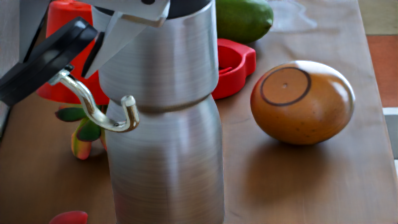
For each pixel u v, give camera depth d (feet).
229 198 2.651
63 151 2.842
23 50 1.786
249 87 3.104
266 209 2.611
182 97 2.125
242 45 3.139
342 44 3.317
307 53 3.271
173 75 2.081
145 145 2.207
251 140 2.868
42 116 2.993
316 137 2.739
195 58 2.079
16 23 3.162
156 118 2.171
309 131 2.712
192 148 2.228
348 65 3.204
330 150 2.821
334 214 2.589
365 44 3.318
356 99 3.037
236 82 3.048
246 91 3.085
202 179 2.304
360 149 2.823
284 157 2.798
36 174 2.755
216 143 2.282
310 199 2.641
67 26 1.822
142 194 2.309
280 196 2.654
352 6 3.543
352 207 2.611
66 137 2.899
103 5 1.586
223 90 3.032
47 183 2.720
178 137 2.199
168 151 2.214
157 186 2.281
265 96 2.712
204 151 2.255
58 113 2.770
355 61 3.224
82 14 2.506
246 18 3.185
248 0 3.201
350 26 3.419
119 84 2.114
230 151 2.826
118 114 2.207
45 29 3.445
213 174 2.326
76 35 1.763
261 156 2.804
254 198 2.649
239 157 2.802
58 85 2.578
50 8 2.565
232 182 2.708
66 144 2.870
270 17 3.248
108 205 2.637
